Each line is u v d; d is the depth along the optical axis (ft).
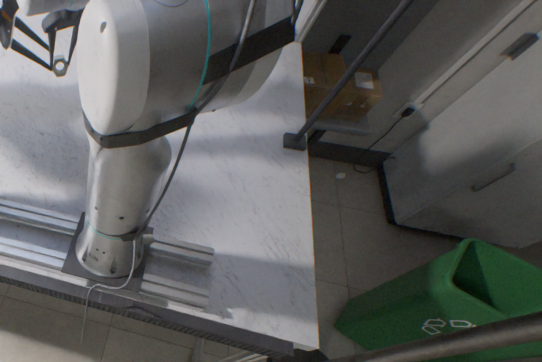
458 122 4.629
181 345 4.535
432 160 4.877
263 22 0.870
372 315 3.982
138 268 2.037
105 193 1.384
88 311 4.815
